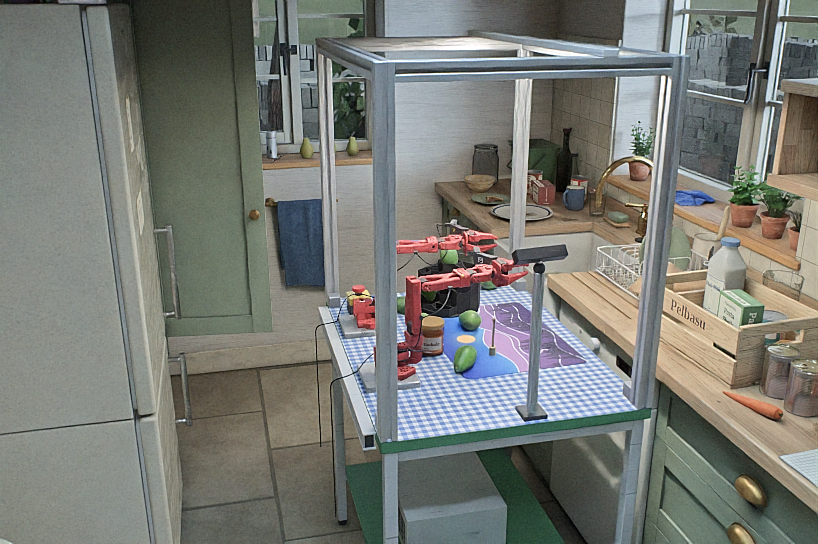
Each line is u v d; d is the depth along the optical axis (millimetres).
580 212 3428
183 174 2701
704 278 2225
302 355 4092
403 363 2050
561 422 1865
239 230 2789
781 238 2581
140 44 2549
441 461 2578
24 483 2236
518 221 2637
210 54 2585
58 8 1877
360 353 2206
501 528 2373
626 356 2220
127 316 2156
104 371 2189
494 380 2052
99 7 1900
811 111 2009
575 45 1715
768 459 1624
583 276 2651
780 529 1679
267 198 3797
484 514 2340
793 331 2033
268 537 2785
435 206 4026
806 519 1598
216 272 2829
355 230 3964
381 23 3722
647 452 2164
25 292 2069
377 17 3798
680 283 2320
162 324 2704
